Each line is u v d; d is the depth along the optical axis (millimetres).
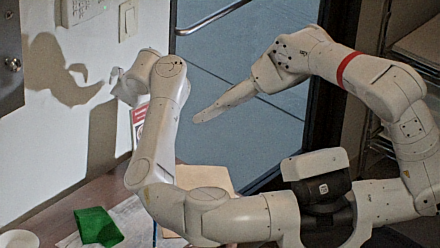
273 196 2377
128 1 2984
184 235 2425
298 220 2366
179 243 2960
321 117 4221
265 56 2567
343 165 2393
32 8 2733
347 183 2394
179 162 3233
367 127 4337
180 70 2747
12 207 3005
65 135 3038
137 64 2794
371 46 4144
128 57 3095
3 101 2662
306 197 2360
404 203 2417
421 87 2254
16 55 2627
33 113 2902
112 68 2955
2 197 2957
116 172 3187
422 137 2303
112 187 3134
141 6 3041
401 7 4185
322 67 2395
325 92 4159
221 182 3161
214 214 2353
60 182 3112
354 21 3968
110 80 2985
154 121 2685
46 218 3021
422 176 2374
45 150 3003
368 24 4052
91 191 3117
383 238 4221
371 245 4188
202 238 2384
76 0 2793
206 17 3300
